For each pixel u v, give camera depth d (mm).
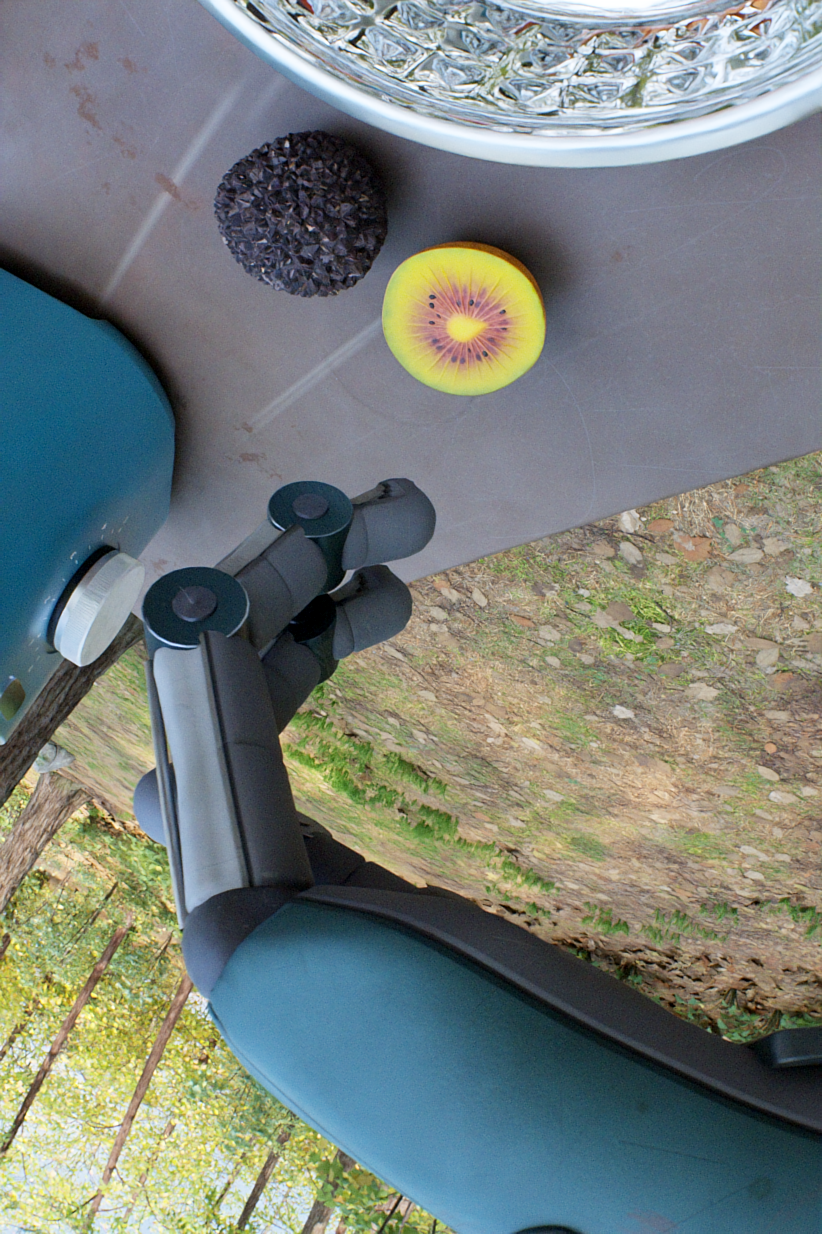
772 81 107
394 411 300
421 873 4631
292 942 76
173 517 449
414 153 204
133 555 394
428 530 139
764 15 120
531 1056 67
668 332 219
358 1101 69
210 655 106
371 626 145
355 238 200
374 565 153
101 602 326
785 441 230
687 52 131
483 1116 64
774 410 223
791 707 1747
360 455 331
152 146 235
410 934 73
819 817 2098
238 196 190
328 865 129
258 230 194
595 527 1566
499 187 203
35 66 220
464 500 326
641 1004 75
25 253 307
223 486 398
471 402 279
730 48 121
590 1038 69
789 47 108
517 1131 64
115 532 346
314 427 328
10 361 284
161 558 503
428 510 138
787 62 106
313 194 189
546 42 148
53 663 360
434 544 361
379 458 327
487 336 218
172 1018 28935
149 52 203
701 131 118
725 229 184
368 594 145
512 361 223
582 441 271
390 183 216
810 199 166
